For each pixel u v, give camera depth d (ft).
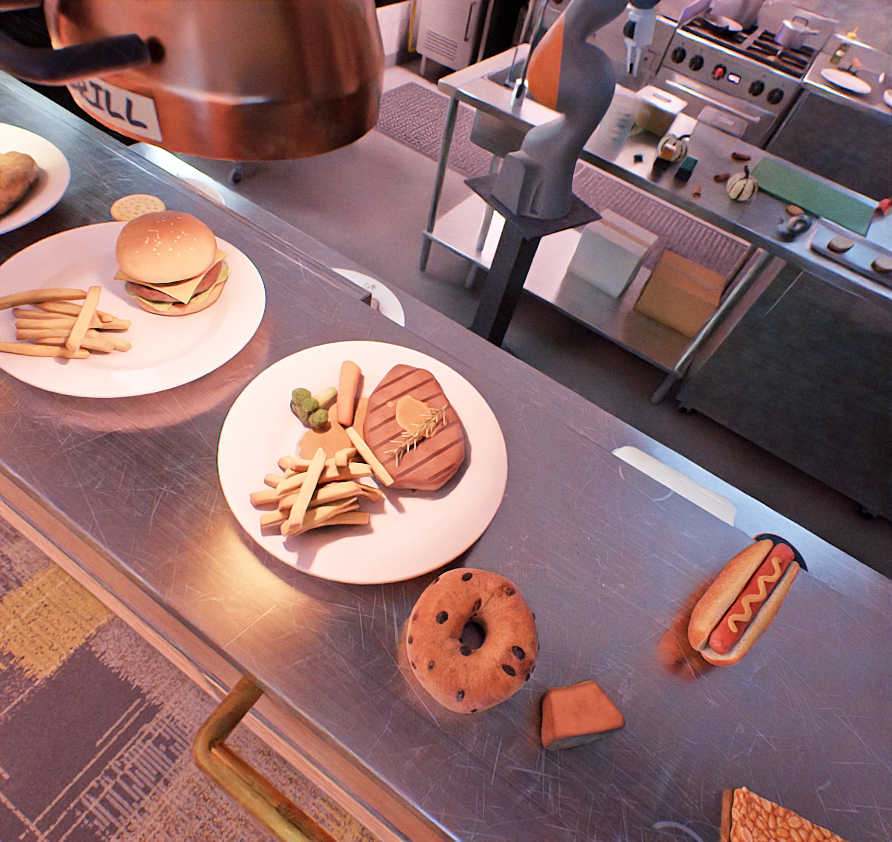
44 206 2.145
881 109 9.580
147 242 1.810
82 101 0.892
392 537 1.622
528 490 1.875
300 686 1.375
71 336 1.693
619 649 1.595
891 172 11.993
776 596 1.639
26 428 1.652
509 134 7.161
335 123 0.949
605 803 1.348
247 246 2.364
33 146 2.381
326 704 1.362
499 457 1.835
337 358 1.976
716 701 1.557
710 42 10.317
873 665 1.724
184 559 1.509
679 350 7.844
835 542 7.189
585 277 8.392
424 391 1.896
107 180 2.453
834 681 1.665
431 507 1.731
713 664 1.623
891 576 7.026
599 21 4.502
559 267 8.520
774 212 6.182
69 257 2.039
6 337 1.754
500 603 1.461
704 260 10.952
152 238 1.820
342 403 1.840
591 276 8.322
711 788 1.416
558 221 5.525
